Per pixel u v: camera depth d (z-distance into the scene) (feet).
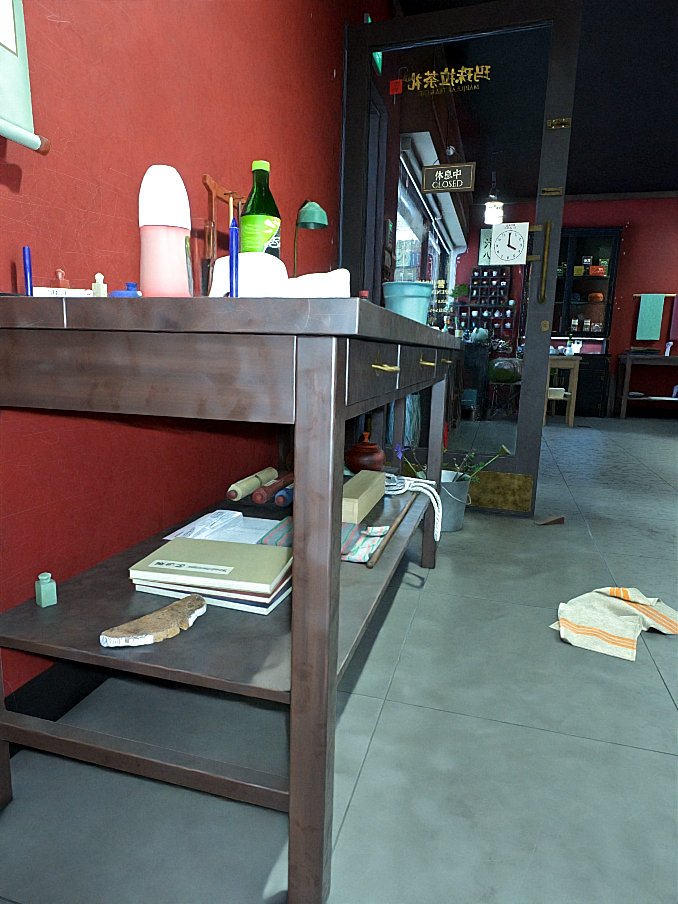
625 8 11.087
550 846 2.859
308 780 2.339
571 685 4.269
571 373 20.880
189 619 2.908
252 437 6.329
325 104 7.808
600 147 18.425
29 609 3.077
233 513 4.396
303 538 2.161
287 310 1.926
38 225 3.252
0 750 2.938
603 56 12.871
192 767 2.549
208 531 4.265
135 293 3.022
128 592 3.323
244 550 3.669
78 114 3.479
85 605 3.142
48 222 3.320
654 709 4.005
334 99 8.163
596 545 7.482
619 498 10.040
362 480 5.351
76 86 3.446
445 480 8.365
